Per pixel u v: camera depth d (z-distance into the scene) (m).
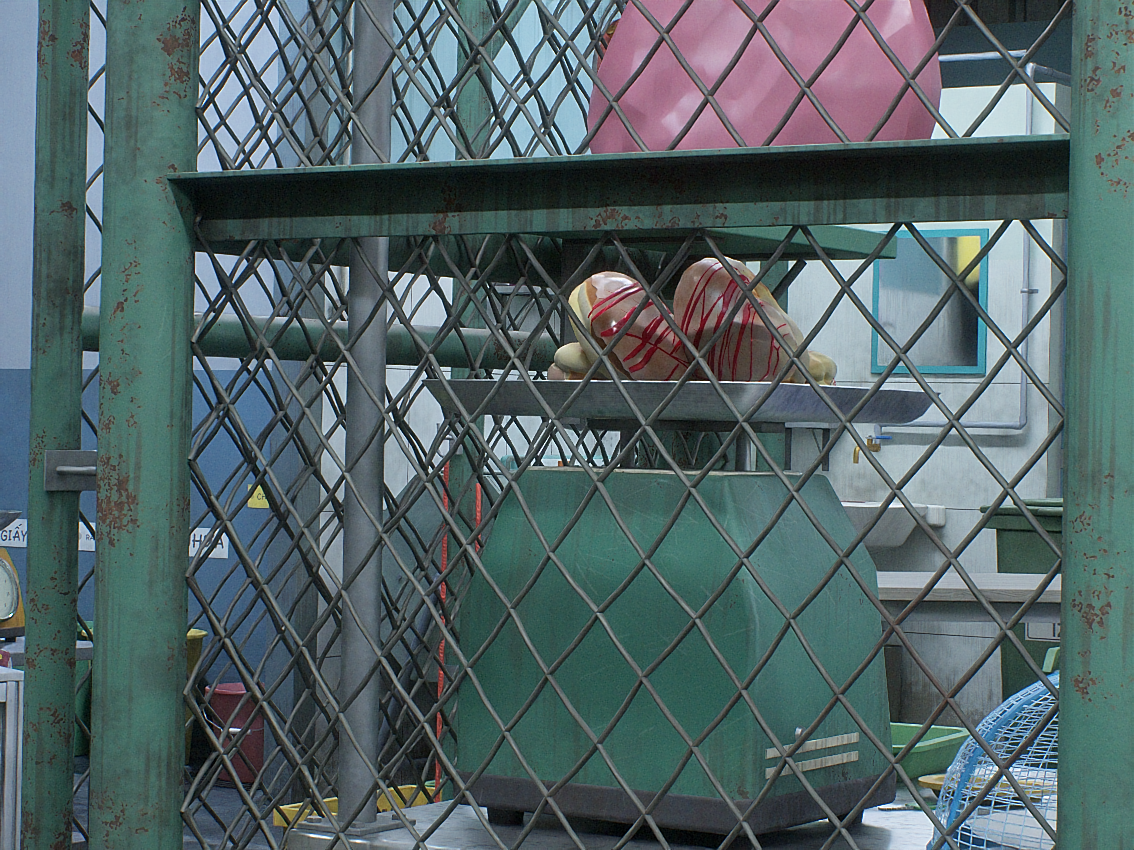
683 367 1.695
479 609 1.733
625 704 1.548
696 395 1.619
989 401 8.486
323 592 1.812
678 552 1.662
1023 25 10.084
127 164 1.677
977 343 8.498
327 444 1.663
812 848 1.665
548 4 8.278
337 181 1.652
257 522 8.245
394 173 1.608
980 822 1.637
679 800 1.650
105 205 1.689
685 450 2.216
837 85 1.525
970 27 10.200
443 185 1.609
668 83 1.586
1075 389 1.342
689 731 1.648
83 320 1.885
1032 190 1.405
